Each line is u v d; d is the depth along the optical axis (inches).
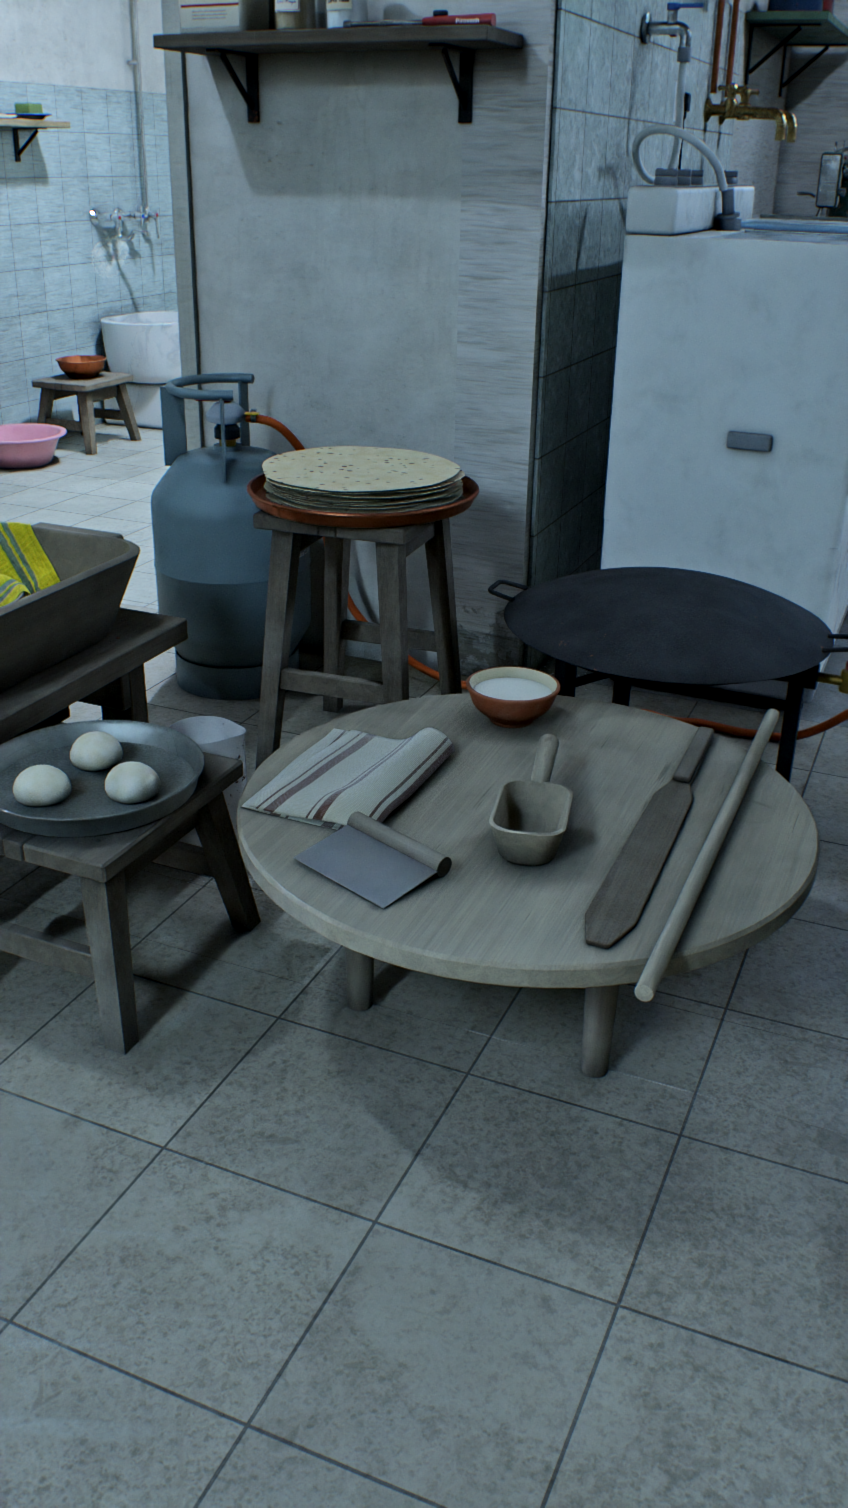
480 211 86.66
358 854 54.99
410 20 78.52
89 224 182.93
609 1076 57.34
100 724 65.25
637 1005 62.22
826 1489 39.16
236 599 91.72
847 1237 48.73
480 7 81.43
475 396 92.04
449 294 89.84
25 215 170.54
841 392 84.42
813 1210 50.01
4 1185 50.51
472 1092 56.22
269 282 95.03
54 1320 44.61
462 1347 43.95
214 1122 54.16
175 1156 52.24
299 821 58.46
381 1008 61.69
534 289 87.28
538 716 67.70
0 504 148.83
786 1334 44.57
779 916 52.21
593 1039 56.27
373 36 78.43
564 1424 41.24
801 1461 40.05
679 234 87.96
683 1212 49.87
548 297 88.63
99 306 188.62
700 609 74.90
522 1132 53.93
